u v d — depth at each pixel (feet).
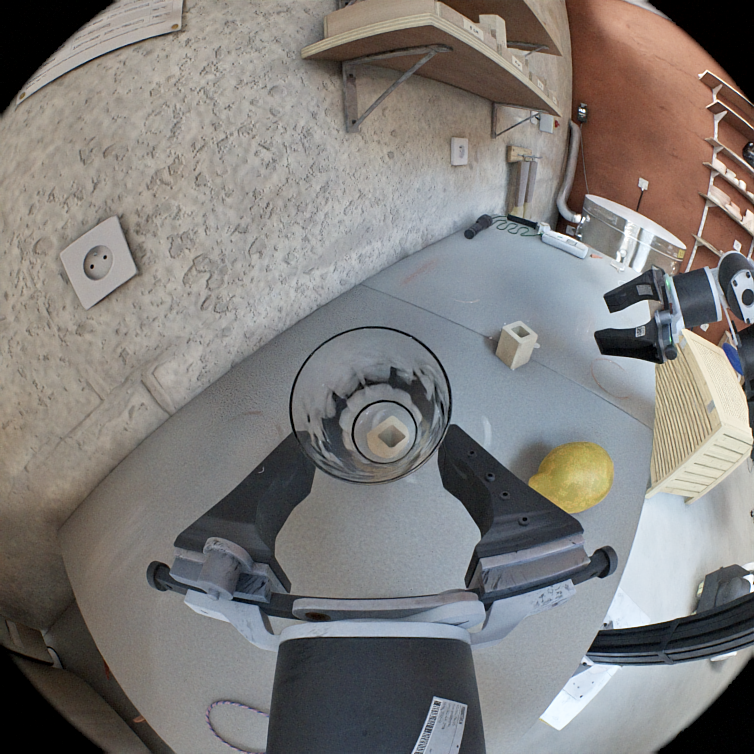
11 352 0.421
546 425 1.120
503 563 0.253
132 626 0.524
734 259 0.344
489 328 1.555
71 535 0.704
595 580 0.662
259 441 1.128
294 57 0.702
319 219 1.422
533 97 1.273
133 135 0.493
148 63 0.297
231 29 0.400
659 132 2.860
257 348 1.528
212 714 0.357
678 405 2.832
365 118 1.105
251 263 1.258
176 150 0.676
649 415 1.091
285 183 1.148
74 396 0.749
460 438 0.456
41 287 0.480
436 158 1.840
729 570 1.254
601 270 2.183
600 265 2.265
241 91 0.683
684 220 3.955
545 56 2.088
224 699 0.421
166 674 0.426
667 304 0.648
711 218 3.135
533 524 0.289
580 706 0.726
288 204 1.231
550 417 1.145
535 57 1.931
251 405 1.254
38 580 0.482
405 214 1.943
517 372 1.329
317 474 1.031
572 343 1.464
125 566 0.696
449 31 0.464
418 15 0.391
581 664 0.977
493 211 3.126
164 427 1.172
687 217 3.817
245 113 0.776
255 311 1.407
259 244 1.240
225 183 0.927
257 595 0.234
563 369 1.331
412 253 2.244
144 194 0.685
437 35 0.503
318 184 1.287
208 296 1.154
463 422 1.158
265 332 1.519
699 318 0.525
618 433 1.050
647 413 1.101
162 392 1.152
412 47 0.656
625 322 1.620
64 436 0.734
